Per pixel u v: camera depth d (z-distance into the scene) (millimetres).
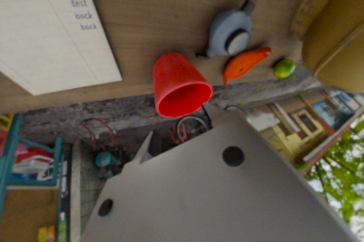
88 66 182
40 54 145
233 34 172
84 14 129
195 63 271
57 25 128
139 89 279
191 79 170
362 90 190
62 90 209
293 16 246
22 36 123
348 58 168
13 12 105
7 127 1068
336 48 176
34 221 1107
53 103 225
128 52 195
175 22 181
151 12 159
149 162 53
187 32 201
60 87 194
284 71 365
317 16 205
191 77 173
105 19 147
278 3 208
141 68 232
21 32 120
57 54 152
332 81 212
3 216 848
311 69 245
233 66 284
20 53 135
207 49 232
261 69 399
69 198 1745
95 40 156
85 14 130
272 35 276
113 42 174
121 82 243
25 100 197
